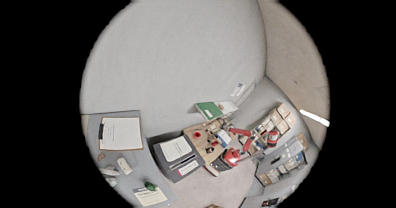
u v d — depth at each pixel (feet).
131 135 0.911
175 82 1.639
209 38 1.229
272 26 1.057
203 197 2.507
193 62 1.520
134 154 0.729
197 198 2.334
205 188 3.209
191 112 3.156
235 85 3.847
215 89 2.936
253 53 2.505
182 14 0.606
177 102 2.184
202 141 3.913
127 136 0.839
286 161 3.038
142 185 0.407
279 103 6.459
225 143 4.273
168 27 0.696
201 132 4.379
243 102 9.797
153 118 1.984
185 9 0.542
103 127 0.499
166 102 1.903
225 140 4.457
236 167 5.731
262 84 7.846
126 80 0.839
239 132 3.146
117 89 0.774
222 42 1.455
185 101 2.384
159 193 0.451
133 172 0.485
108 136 0.516
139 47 0.661
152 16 0.402
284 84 4.488
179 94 2.001
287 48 1.372
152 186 0.453
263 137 7.102
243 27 1.256
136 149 0.813
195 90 2.285
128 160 0.574
